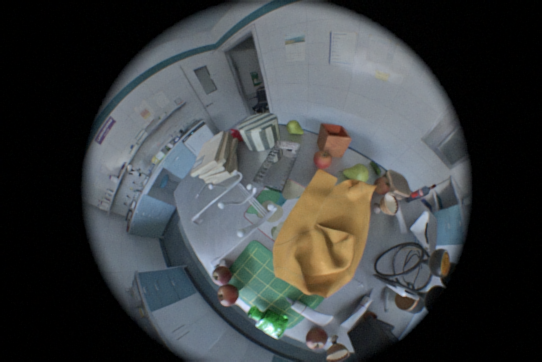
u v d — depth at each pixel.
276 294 0.174
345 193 0.270
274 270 0.209
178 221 1.342
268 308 0.152
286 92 1.145
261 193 0.319
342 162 0.328
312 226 0.238
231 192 0.344
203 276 0.861
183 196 0.389
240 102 1.752
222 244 0.262
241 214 0.300
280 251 0.232
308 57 0.484
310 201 0.276
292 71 0.759
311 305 0.142
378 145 0.902
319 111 1.166
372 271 0.145
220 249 0.255
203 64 0.553
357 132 1.028
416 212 0.157
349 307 0.108
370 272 0.146
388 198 0.187
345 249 0.180
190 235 0.287
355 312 0.081
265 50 0.524
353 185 0.250
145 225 0.773
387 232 0.183
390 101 0.365
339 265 0.166
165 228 1.266
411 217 0.162
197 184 0.402
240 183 0.354
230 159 0.343
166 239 1.188
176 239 1.170
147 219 0.813
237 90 1.461
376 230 0.199
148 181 0.740
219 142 0.308
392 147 0.730
